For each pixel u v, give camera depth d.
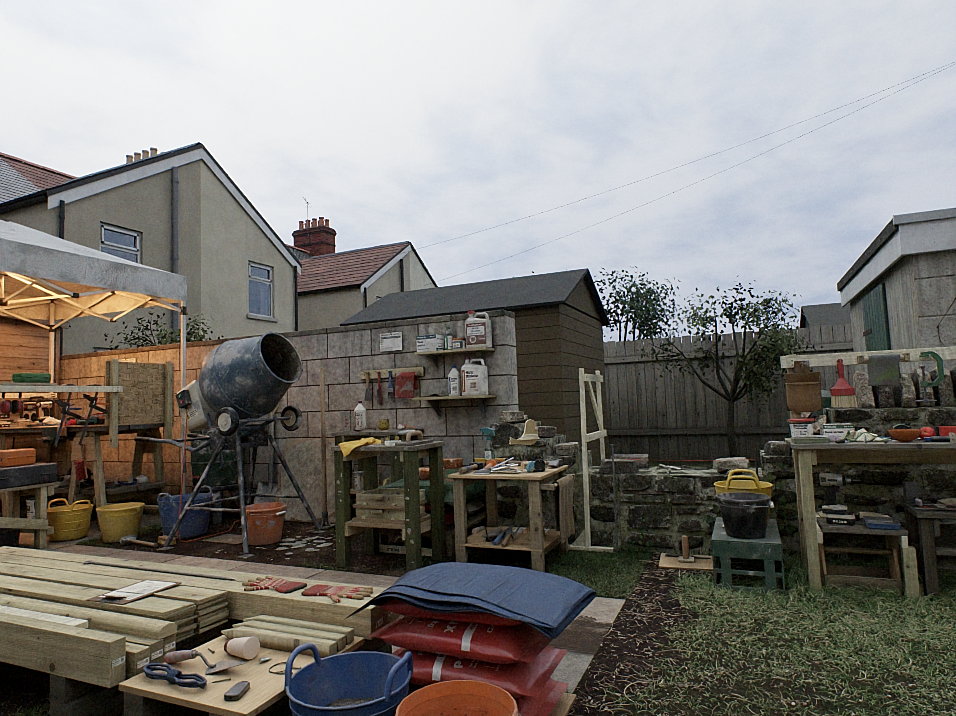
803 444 2.771
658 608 2.598
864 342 5.034
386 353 4.905
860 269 4.665
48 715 1.887
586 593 1.796
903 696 1.805
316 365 5.191
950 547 2.744
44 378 4.409
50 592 2.219
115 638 1.704
